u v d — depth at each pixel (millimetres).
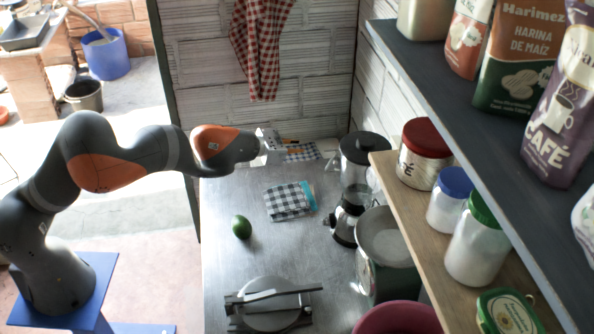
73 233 2594
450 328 747
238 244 1464
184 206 2765
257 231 1506
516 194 574
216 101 1944
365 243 1195
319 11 1744
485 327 699
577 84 511
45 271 1317
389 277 1201
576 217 495
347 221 1383
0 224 1174
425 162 948
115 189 1075
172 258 2462
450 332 742
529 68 646
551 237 516
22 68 3149
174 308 2221
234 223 1451
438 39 915
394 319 1190
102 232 2602
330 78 1960
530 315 706
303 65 1897
